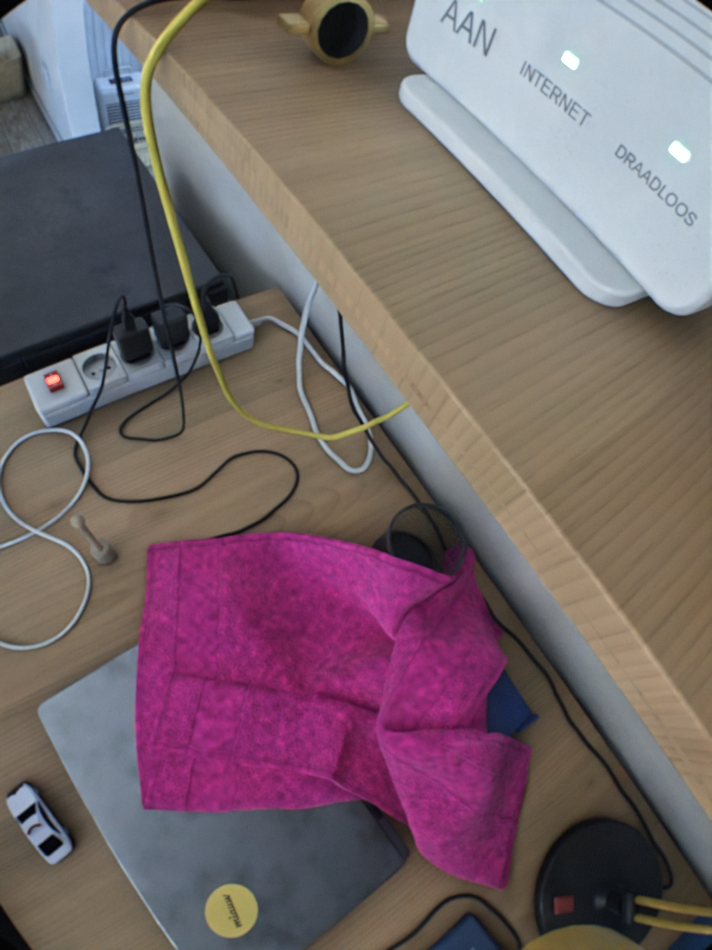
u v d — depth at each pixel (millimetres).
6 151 1741
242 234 773
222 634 481
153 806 397
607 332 175
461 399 147
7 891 365
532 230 186
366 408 662
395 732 427
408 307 159
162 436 584
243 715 447
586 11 144
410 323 156
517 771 497
